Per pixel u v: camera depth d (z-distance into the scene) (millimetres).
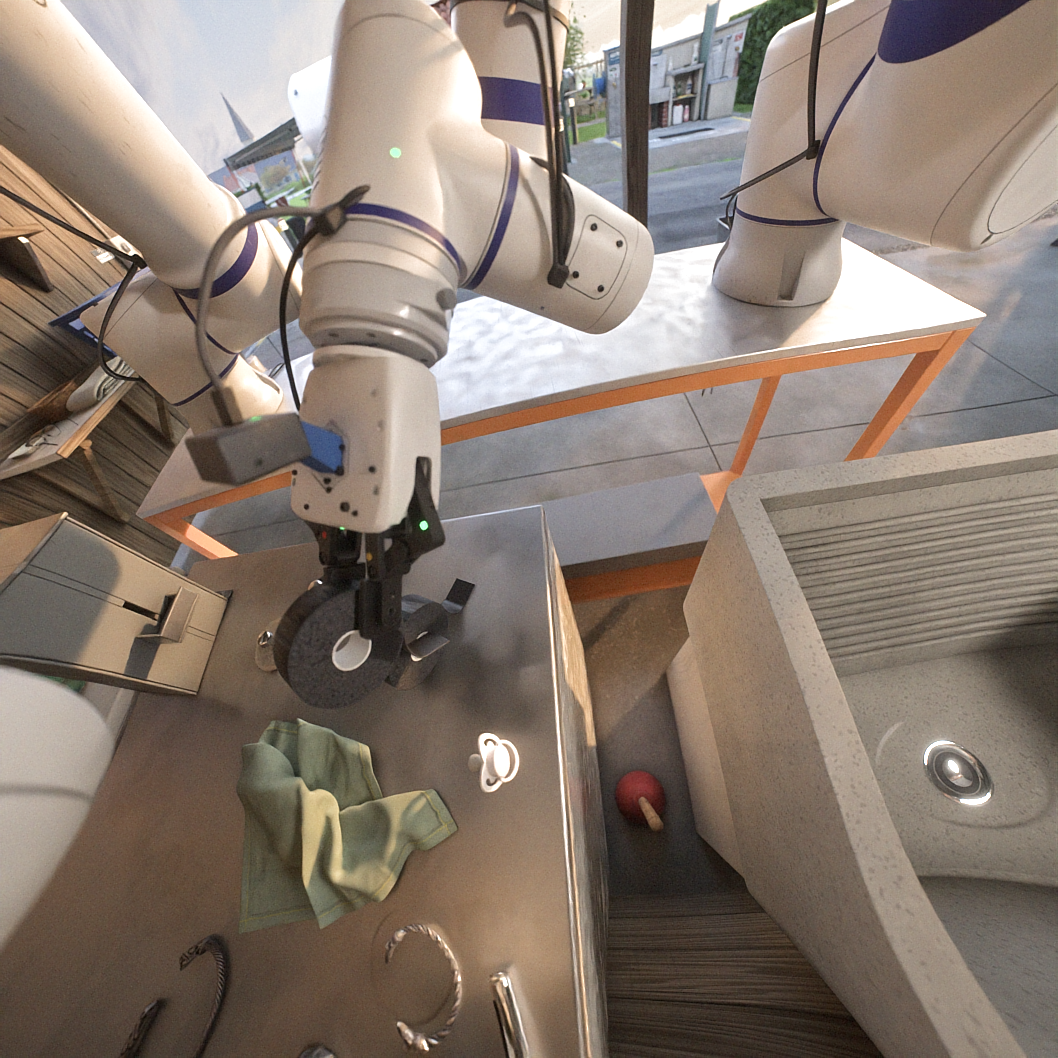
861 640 478
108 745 95
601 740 1002
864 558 408
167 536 1817
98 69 244
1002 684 448
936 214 268
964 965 174
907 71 231
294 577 452
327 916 234
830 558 415
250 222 132
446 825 267
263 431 147
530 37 215
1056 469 338
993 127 226
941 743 432
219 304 449
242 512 1989
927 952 178
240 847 283
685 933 549
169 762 344
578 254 233
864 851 206
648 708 1020
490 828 262
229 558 505
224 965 233
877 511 384
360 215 162
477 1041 190
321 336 192
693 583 578
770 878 348
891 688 488
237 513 1997
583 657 916
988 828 378
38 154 248
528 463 1659
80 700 88
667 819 858
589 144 6294
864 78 277
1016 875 356
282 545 1747
